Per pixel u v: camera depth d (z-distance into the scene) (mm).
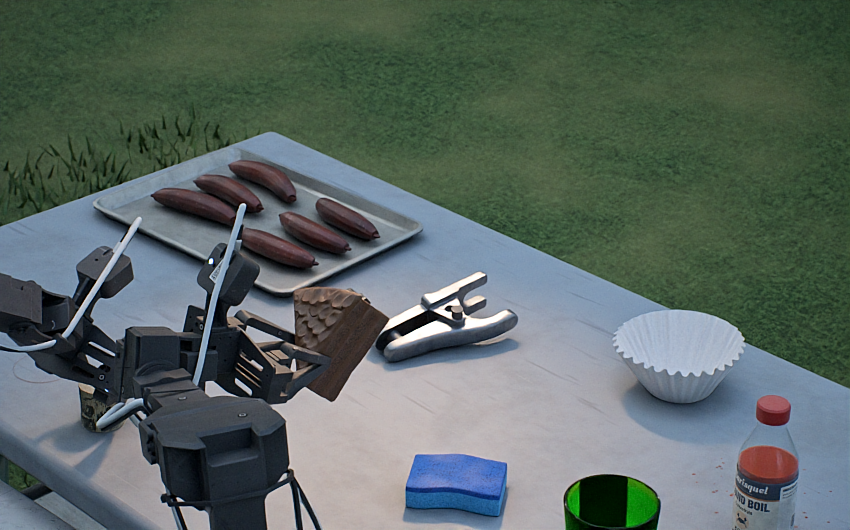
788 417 1864
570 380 2232
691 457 2089
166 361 1689
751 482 1883
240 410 1508
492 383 2225
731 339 2212
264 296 2411
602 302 2401
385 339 2276
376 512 1994
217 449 1461
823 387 2221
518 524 1976
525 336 2323
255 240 2492
